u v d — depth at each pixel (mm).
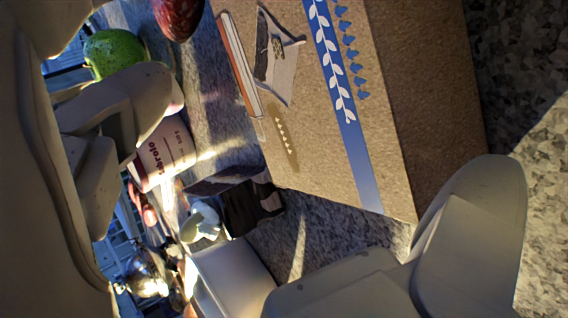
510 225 70
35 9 66
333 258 314
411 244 85
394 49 126
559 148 134
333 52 139
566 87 125
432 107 137
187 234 331
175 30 277
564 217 143
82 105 119
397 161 136
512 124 145
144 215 973
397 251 239
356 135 148
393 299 56
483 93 149
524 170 149
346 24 128
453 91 142
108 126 132
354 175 160
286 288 58
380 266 63
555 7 118
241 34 187
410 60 130
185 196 370
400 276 62
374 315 53
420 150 136
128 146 137
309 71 156
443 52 137
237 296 436
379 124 135
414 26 129
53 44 71
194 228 334
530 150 143
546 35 123
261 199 338
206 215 325
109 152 111
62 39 73
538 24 124
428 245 64
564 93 126
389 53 125
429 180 140
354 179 161
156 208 1056
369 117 138
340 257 303
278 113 190
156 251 1110
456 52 141
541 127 137
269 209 342
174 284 1399
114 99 123
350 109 145
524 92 136
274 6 156
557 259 152
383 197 151
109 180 112
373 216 244
